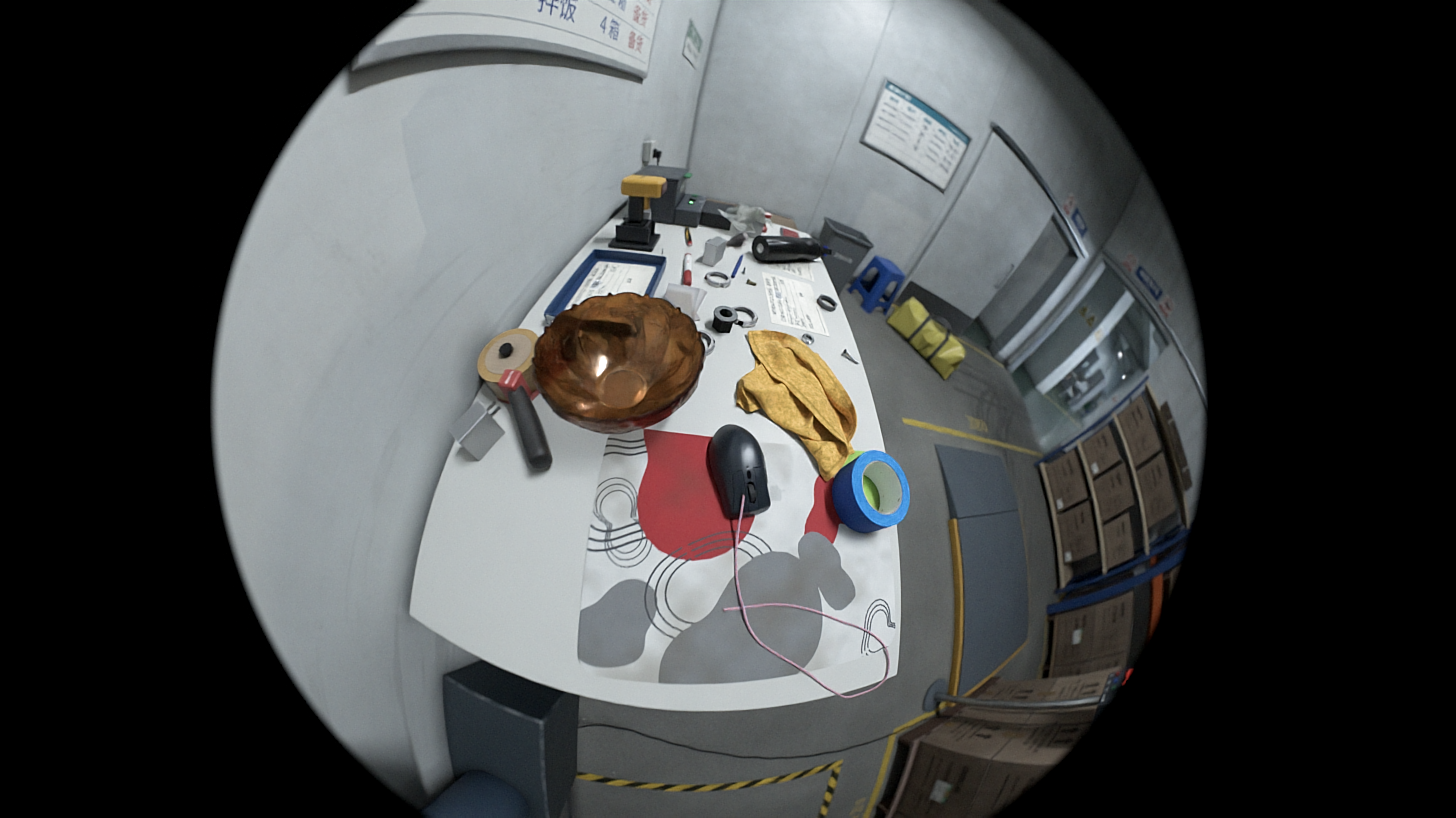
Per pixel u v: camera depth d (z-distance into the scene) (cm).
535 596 23.4
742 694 21.2
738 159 165.2
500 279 35.2
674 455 36.1
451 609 18.7
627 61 31.9
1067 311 153.3
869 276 237.5
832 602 28.5
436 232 18.6
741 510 31.2
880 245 206.5
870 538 33.9
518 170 27.7
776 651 24.4
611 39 21.3
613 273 54.7
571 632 22.3
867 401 48.6
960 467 146.1
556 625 22.3
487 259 30.3
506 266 35.6
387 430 17.9
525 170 29.2
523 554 25.7
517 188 29.8
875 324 216.0
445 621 17.4
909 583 102.1
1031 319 203.7
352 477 12.1
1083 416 437.1
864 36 50.8
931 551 112.7
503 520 27.1
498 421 33.6
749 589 28.5
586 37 16.2
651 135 77.3
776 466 37.8
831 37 60.7
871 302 216.2
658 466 34.9
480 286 30.9
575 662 20.3
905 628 88.5
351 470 12.1
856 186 166.0
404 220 13.1
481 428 28.1
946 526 122.3
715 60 93.6
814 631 26.2
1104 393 605.6
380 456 16.7
